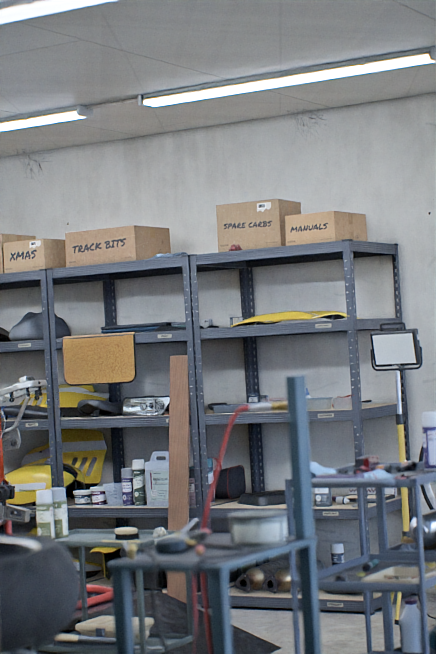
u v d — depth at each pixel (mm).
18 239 8363
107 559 8055
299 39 5939
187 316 7427
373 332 6859
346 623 6776
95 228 8444
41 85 6604
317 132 7721
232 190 7984
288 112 7748
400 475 4884
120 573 3510
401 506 7333
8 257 8145
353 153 7618
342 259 7658
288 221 7261
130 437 8341
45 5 4938
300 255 7759
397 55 6311
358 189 7606
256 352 7904
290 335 7817
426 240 7420
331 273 7691
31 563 2950
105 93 6892
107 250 7826
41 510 5543
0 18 5067
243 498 7486
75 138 8222
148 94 6953
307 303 7764
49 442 7874
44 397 8368
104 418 7694
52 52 5920
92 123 7741
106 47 5885
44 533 5540
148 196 8258
